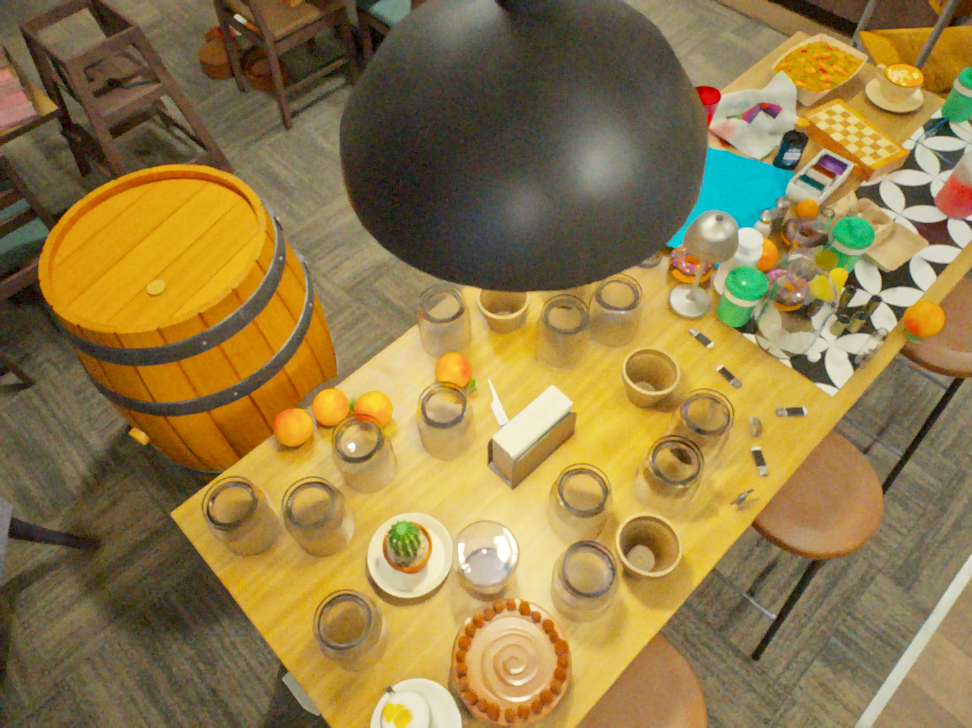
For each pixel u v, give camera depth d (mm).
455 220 613
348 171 677
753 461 1414
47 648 2134
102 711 2037
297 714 2020
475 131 591
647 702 1419
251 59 3554
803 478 1667
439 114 602
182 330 1615
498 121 588
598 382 1521
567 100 589
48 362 2695
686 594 1278
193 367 1701
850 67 1999
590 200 603
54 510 2372
